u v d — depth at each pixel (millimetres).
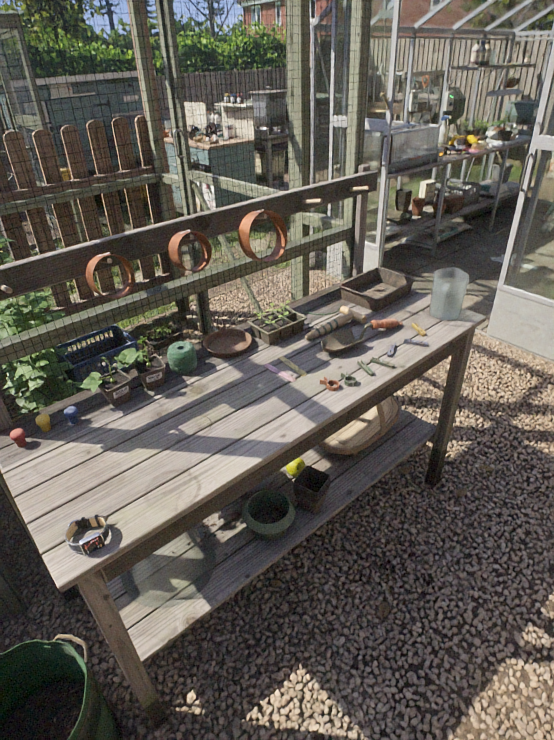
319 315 1597
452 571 1657
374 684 1362
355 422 1877
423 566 1677
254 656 1433
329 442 1774
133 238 1151
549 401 2419
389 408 1876
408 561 1688
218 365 1363
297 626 1510
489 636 1458
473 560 1681
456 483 1992
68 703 1202
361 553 1726
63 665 1206
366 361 1353
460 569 1654
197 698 1352
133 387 1287
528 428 2247
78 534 891
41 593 1631
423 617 1529
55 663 1201
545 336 2687
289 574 1664
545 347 2713
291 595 1599
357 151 1621
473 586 1603
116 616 958
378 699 1337
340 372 1311
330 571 1672
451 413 1746
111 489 983
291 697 1350
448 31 3967
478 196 4557
